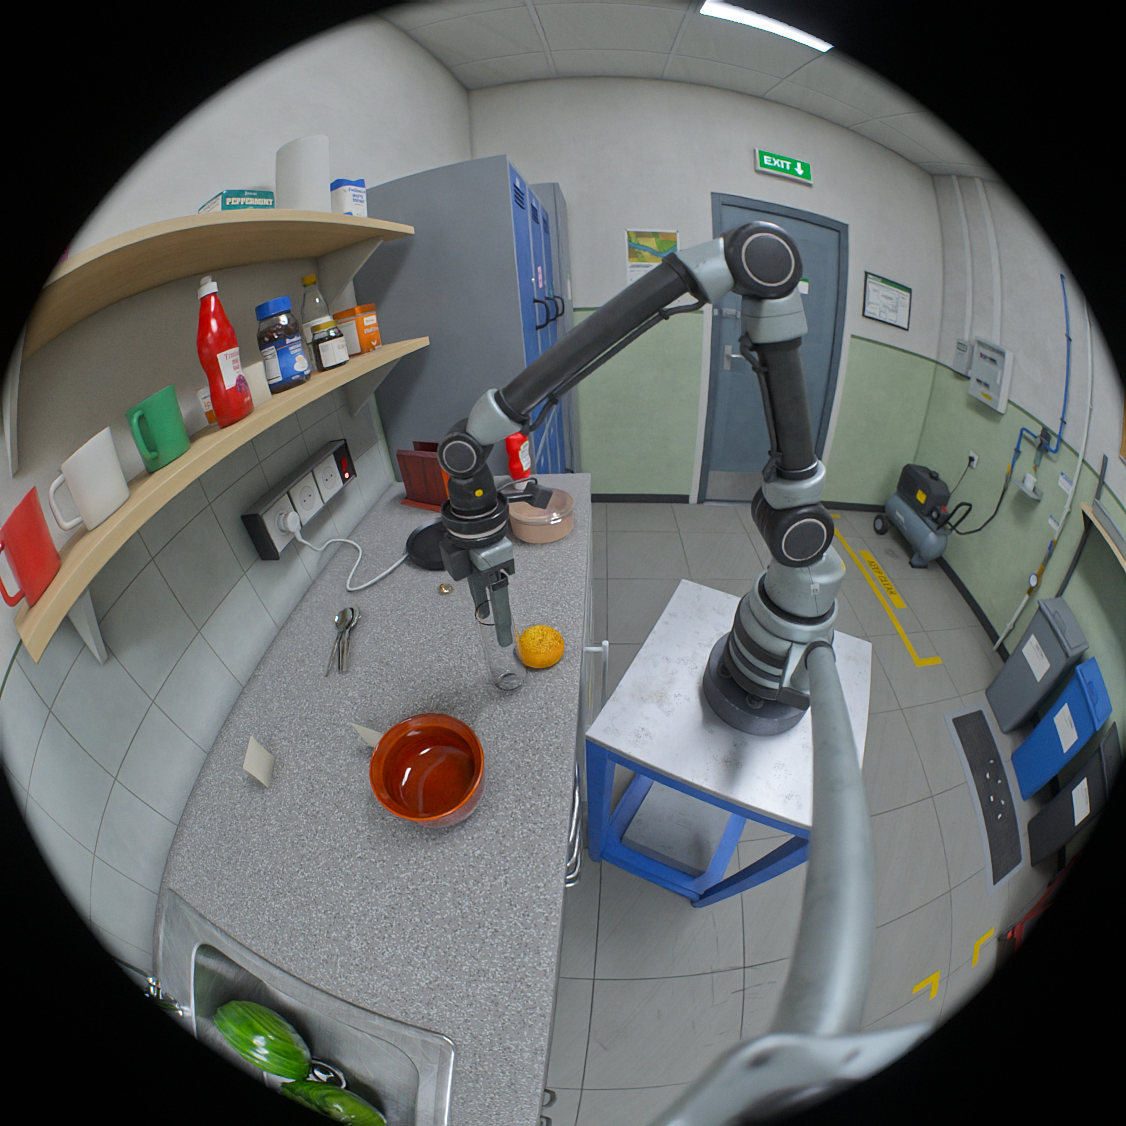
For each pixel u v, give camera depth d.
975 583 1.658
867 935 0.056
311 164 0.360
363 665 0.626
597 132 1.277
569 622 0.682
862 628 1.727
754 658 0.463
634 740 0.521
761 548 2.298
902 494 2.113
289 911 0.302
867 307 1.671
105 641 0.293
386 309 0.873
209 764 0.451
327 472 0.782
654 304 0.262
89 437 0.244
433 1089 0.131
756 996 0.630
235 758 0.468
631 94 1.057
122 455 0.316
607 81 0.998
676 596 0.737
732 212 1.530
